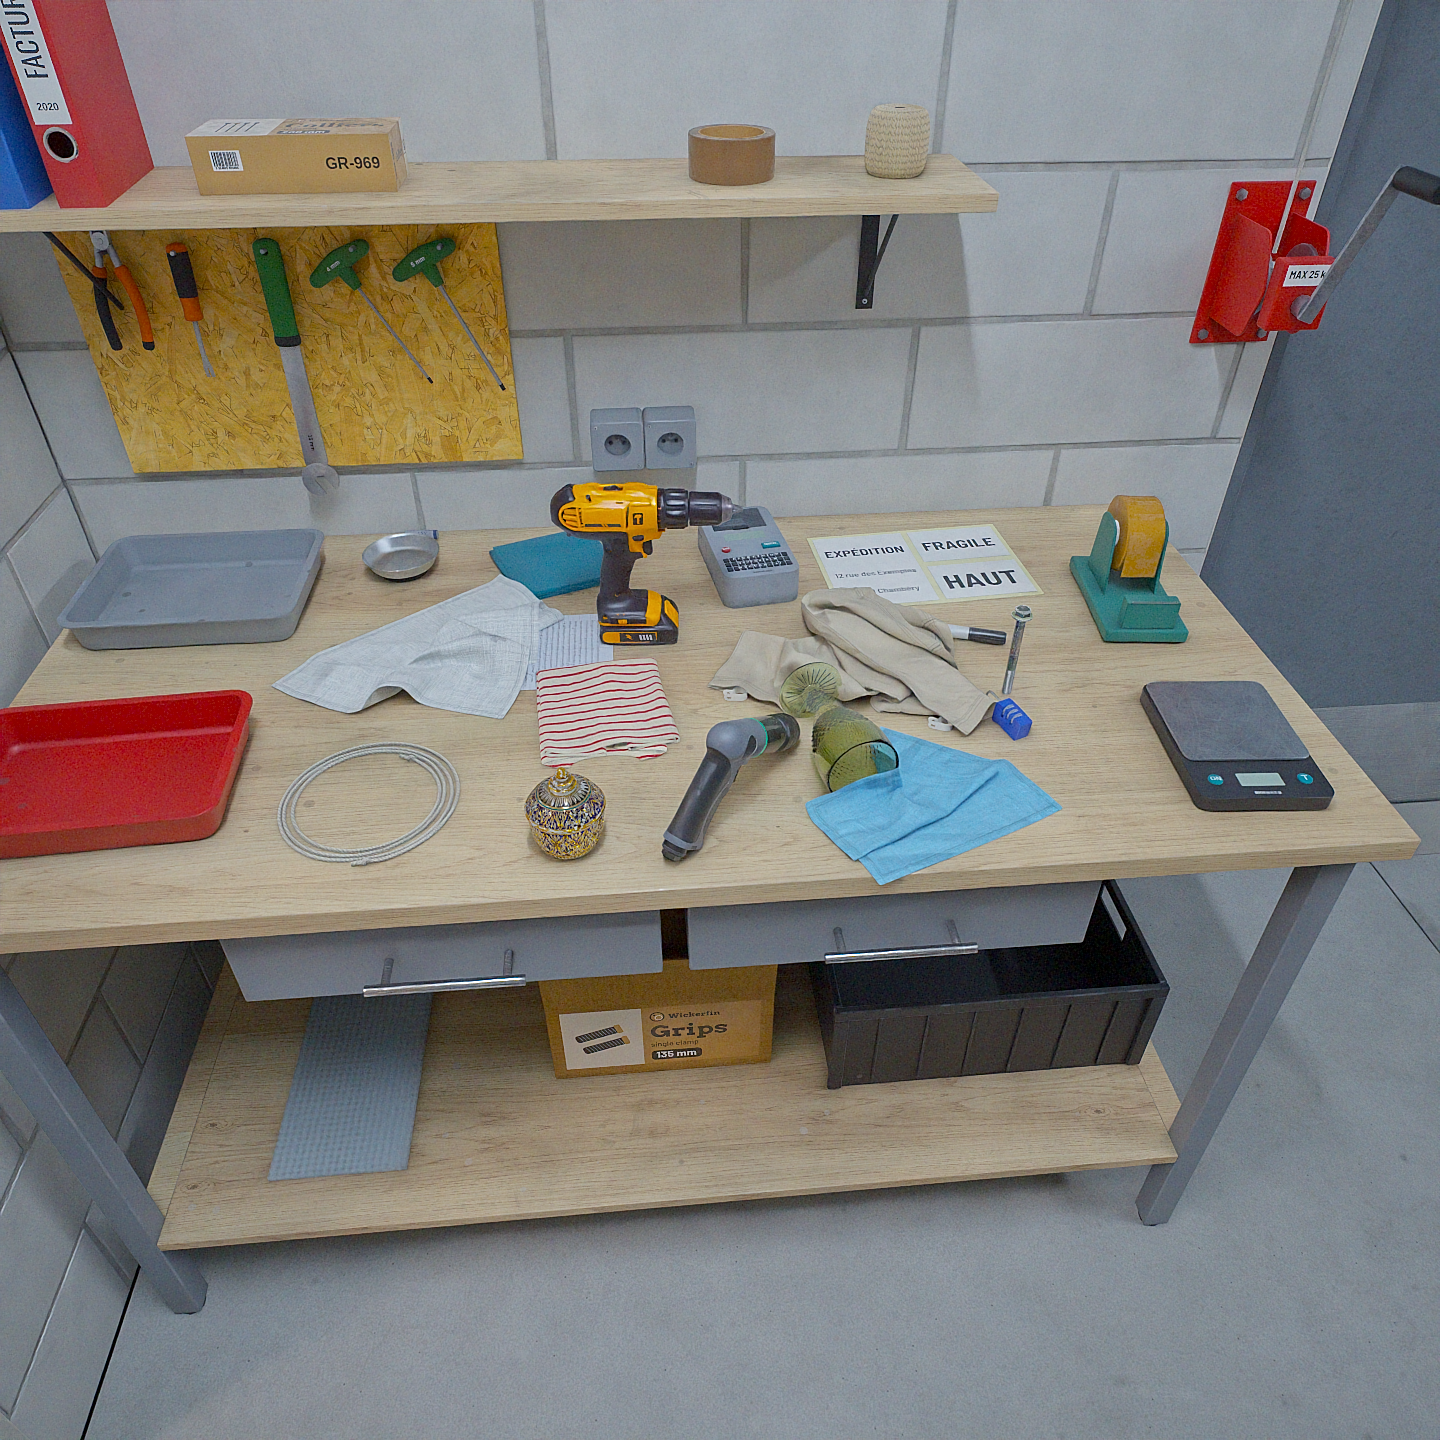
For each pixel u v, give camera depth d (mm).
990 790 1201
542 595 1512
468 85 1311
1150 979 1618
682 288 1483
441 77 1303
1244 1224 1726
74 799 1183
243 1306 1624
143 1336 1590
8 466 1436
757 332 1530
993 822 1162
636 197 1213
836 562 1595
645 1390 1535
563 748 1244
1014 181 1436
